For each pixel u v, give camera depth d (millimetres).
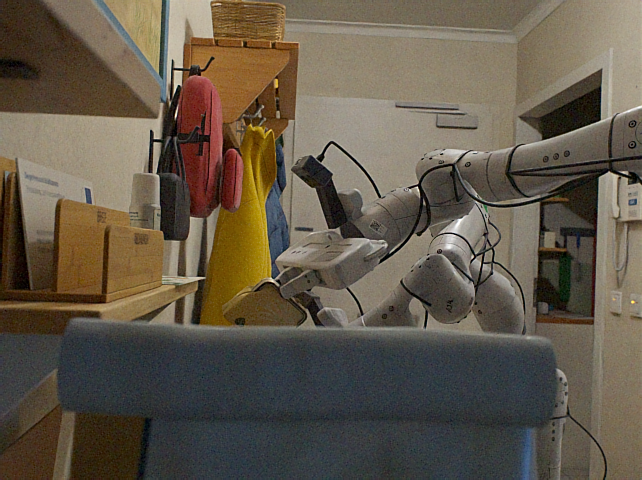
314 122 3922
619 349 2662
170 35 1595
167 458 299
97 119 1024
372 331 305
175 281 920
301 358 295
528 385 299
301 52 3963
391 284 3933
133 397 294
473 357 300
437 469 305
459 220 1186
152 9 1325
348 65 3975
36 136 782
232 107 1797
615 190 2631
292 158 3938
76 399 295
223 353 294
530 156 895
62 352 294
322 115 3925
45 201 630
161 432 303
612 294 2725
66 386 294
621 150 795
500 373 299
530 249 3929
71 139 907
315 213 3917
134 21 1181
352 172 3929
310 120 3921
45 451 724
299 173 940
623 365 2626
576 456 4048
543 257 4922
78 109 414
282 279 956
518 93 3973
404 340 302
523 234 3928
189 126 1535
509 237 3985
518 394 300
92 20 285
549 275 4923
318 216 3917
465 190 908
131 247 651
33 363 571
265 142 1866
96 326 301
